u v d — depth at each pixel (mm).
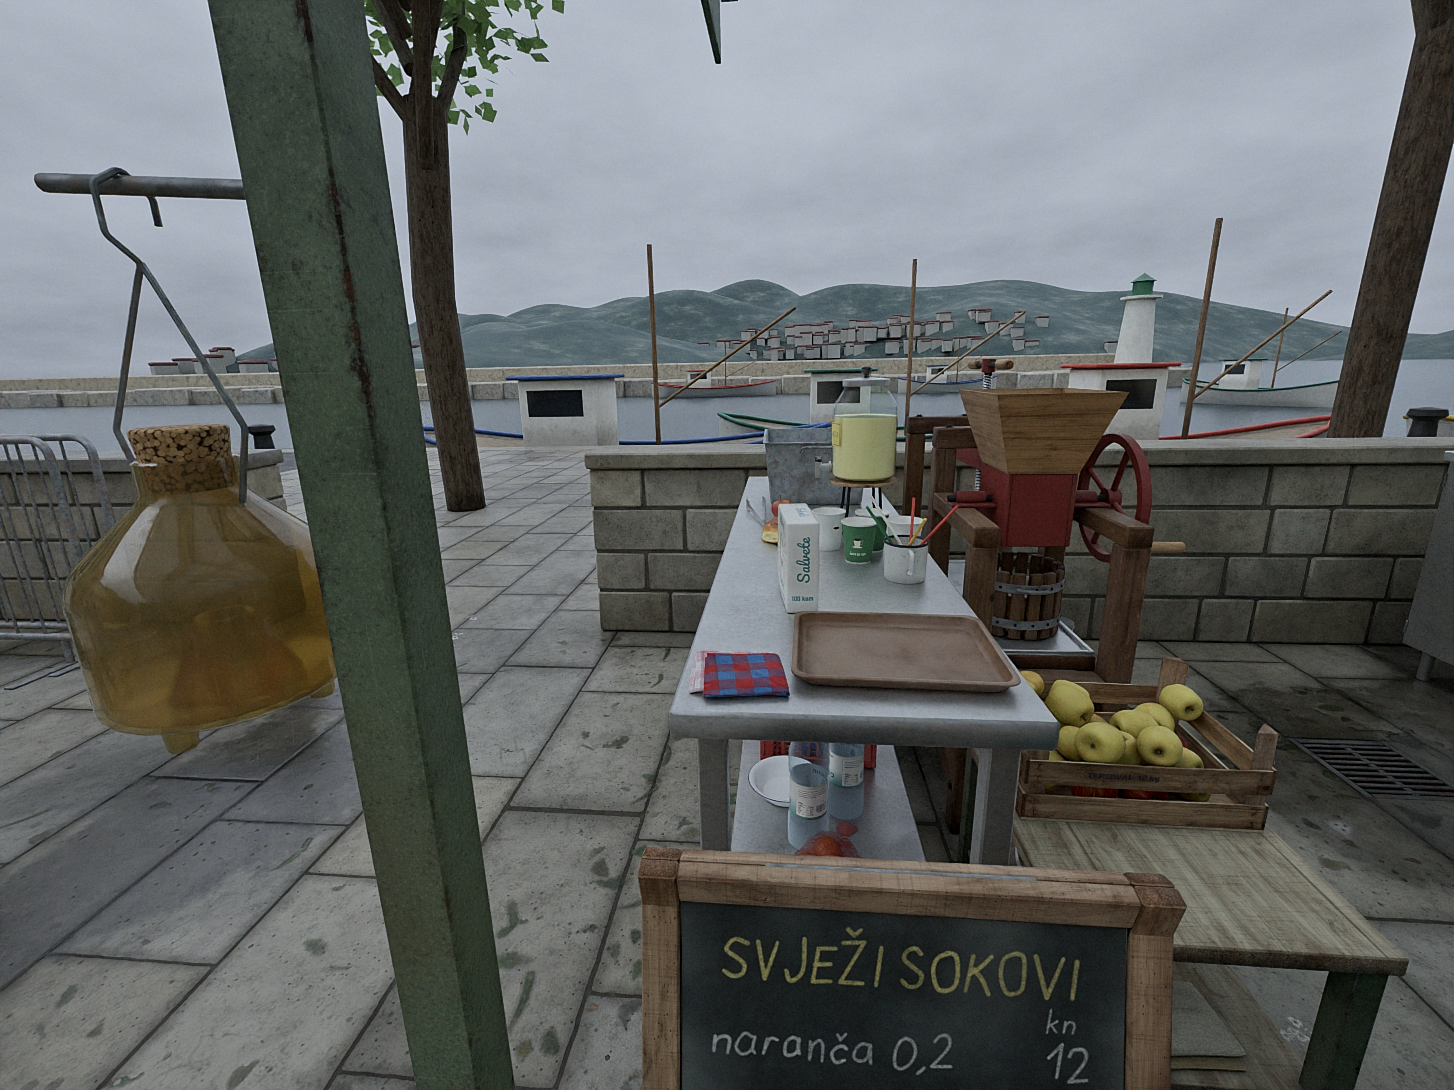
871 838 1405
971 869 569
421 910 338
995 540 1479
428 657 316
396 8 4827
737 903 579
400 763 316
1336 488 2575
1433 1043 1151
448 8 5285
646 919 592
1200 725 1244
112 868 1634
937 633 1013
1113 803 1097
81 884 1584
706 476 2812
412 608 302
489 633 3063
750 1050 590
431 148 5011
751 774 1570
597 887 1540
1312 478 2574
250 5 236
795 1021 586
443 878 332
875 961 577
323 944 1402
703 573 2929
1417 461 2492
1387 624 2695
